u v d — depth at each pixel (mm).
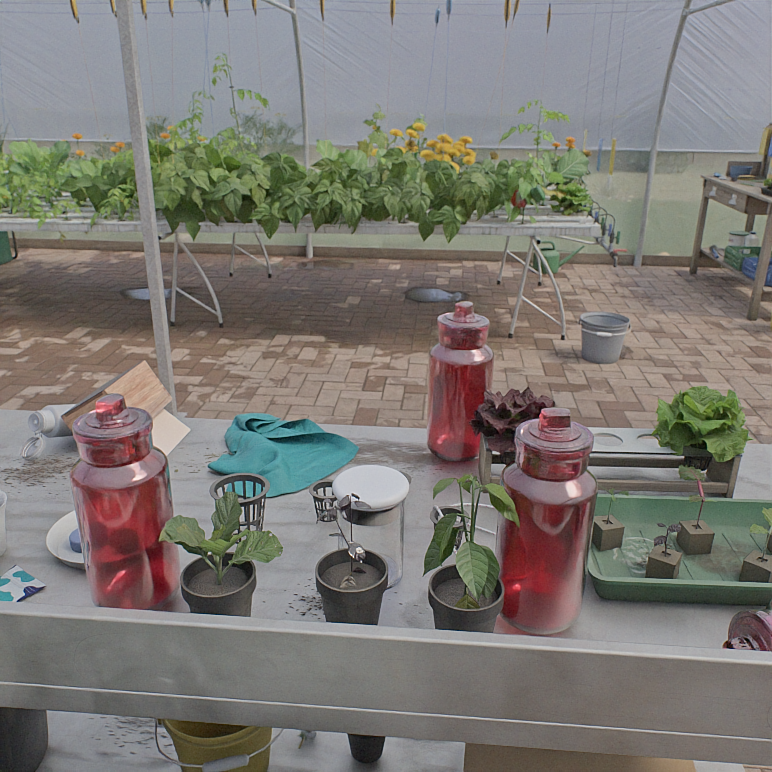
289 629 770
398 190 4164
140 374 1376
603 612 951
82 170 4752
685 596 958
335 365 4196
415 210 3977
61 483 1244
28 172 5027
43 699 835
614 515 1139
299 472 1278
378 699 792
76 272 6204
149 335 4663
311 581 1005
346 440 1358
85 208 4943
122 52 2884
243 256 6844
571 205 4639
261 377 4012
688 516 1133
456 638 760
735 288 5919
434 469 1302
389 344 4558
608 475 1288
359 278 6109
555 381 3999
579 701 770
